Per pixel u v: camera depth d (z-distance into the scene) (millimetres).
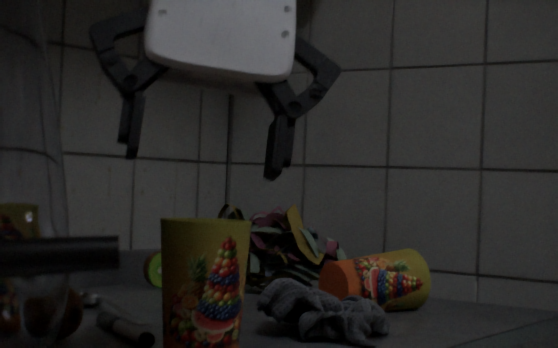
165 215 1485
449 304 1297
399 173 1417
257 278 1371
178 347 786
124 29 614
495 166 1328
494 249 1325
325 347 916
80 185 1335
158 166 1469
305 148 1520
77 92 1326
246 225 799
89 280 1334
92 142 1352
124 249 1411
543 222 1285
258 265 1320
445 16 1382
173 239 786
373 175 1443
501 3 1332
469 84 1356
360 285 1142
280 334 984
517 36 1316
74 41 1319
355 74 1468
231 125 1610
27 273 563
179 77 648
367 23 1459
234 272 790
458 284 1355
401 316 1158
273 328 1023
